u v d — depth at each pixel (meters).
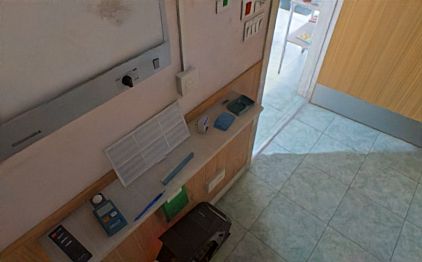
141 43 0.688
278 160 2.206
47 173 0.722
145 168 0.956
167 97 0.964
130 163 0.907
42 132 0.591
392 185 2.040
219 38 1.037
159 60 0.764
